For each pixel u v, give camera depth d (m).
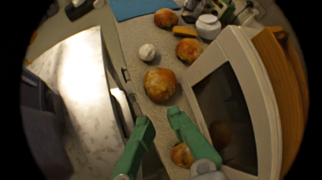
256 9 0.291
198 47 0.355
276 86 0.120
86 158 0.245
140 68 0.367
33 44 0.982
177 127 0.121
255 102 0.138
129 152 0.108
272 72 0.121
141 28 0.402
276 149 0.112
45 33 1.092
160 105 0.356
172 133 0.345
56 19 1.192
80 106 0.273
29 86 0.130
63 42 0.293
